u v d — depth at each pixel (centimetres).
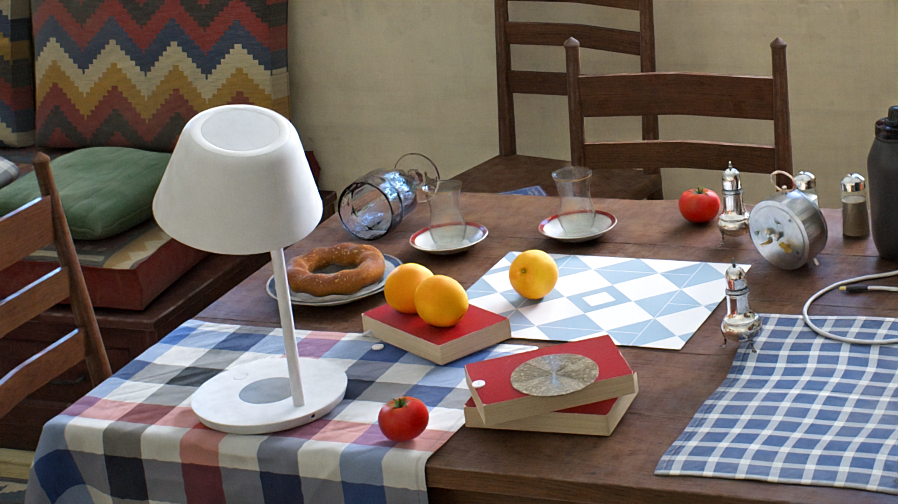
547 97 449.1
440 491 251.0
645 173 425.4
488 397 248.8
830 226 304.5
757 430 245.7
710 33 430.5
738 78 348.0
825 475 233.5
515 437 250.6
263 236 251.5
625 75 355.1
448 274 302.0
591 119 446.7
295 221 253.9
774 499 230.0
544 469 242.1
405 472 247.0
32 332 428.6
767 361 263.2
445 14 452.5
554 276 287.6
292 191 253.2
